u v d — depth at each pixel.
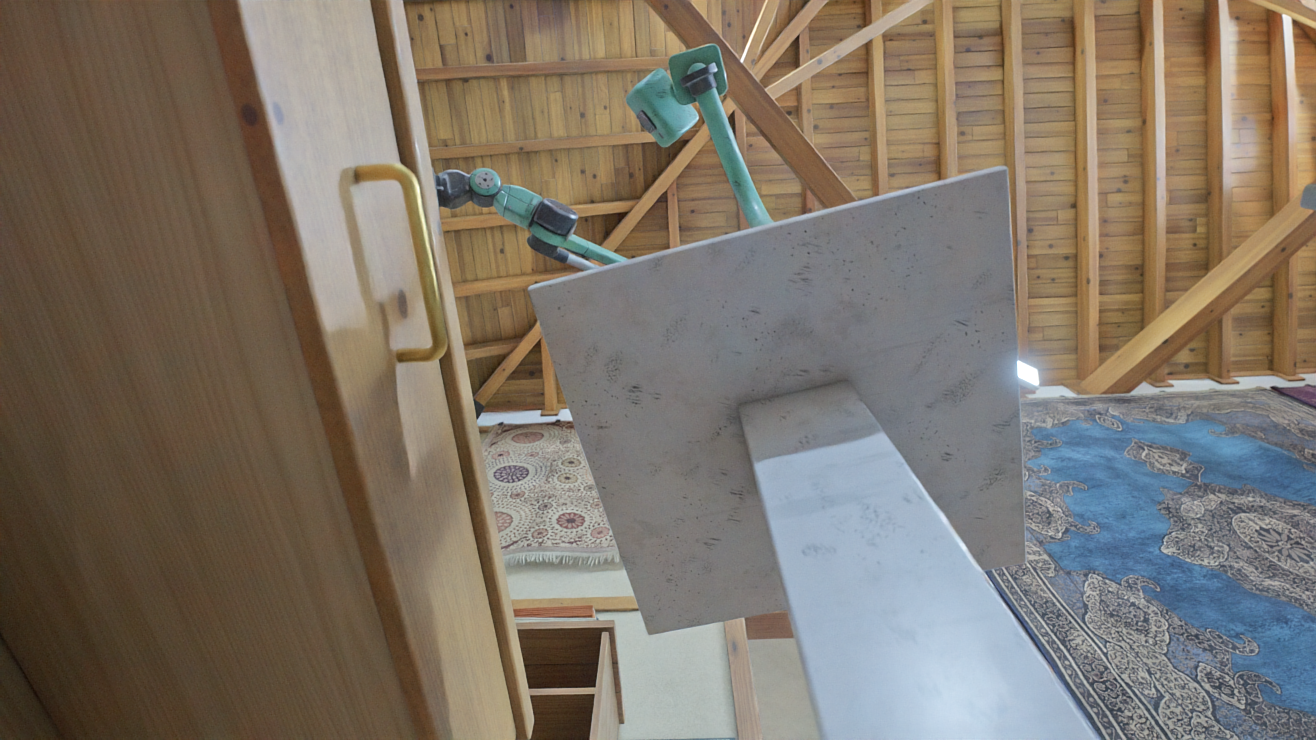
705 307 0.513
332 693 0.514
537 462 3.647
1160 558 2.555
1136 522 2.754
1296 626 2.152
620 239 4.207
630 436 0.560
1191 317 3.820
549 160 4.084
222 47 0.316
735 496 0.582
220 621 0.487
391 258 0.471
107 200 0.363
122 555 0.465
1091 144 4.079
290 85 0.349
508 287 4.168
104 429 0.423
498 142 3.958
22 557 0.469
